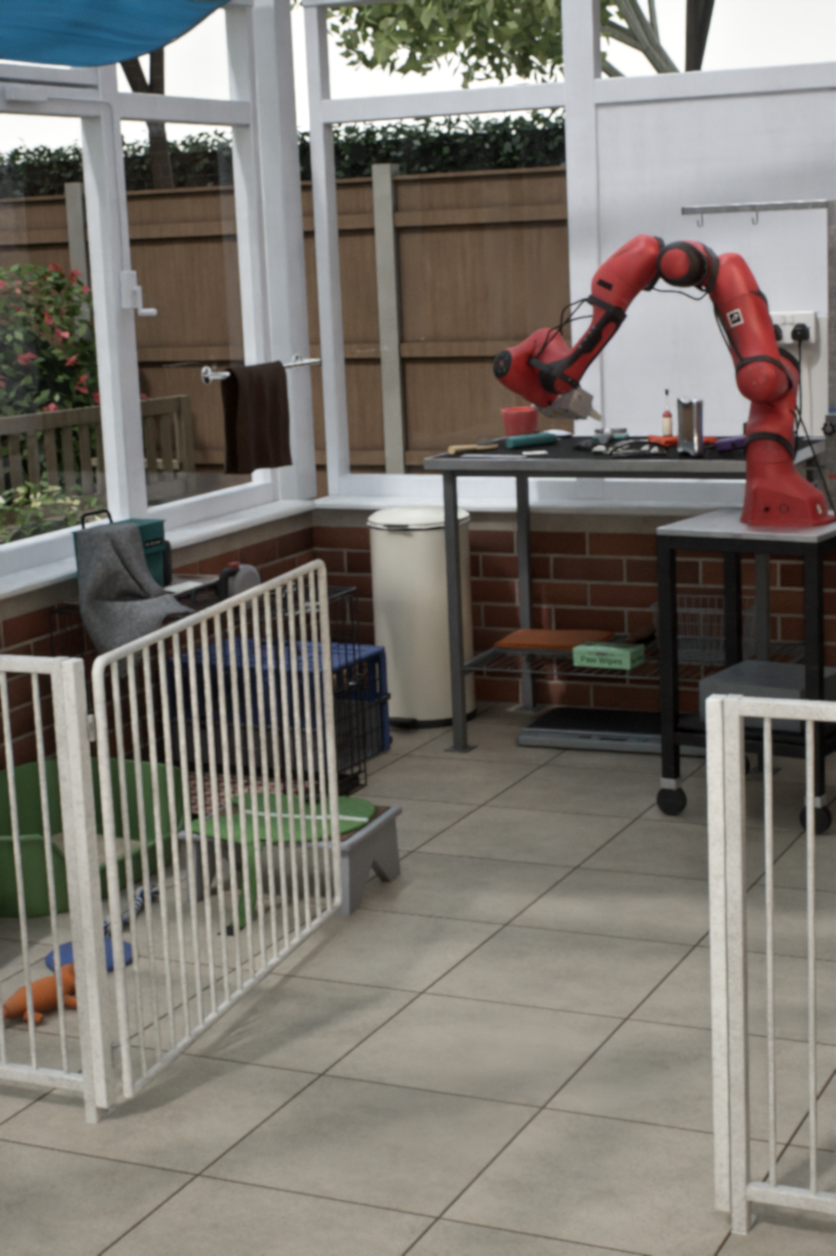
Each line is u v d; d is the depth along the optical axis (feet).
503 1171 10.092
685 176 18.831
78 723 10.415
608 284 15.717
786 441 15.501
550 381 15.878
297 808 14.737
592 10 18.875
